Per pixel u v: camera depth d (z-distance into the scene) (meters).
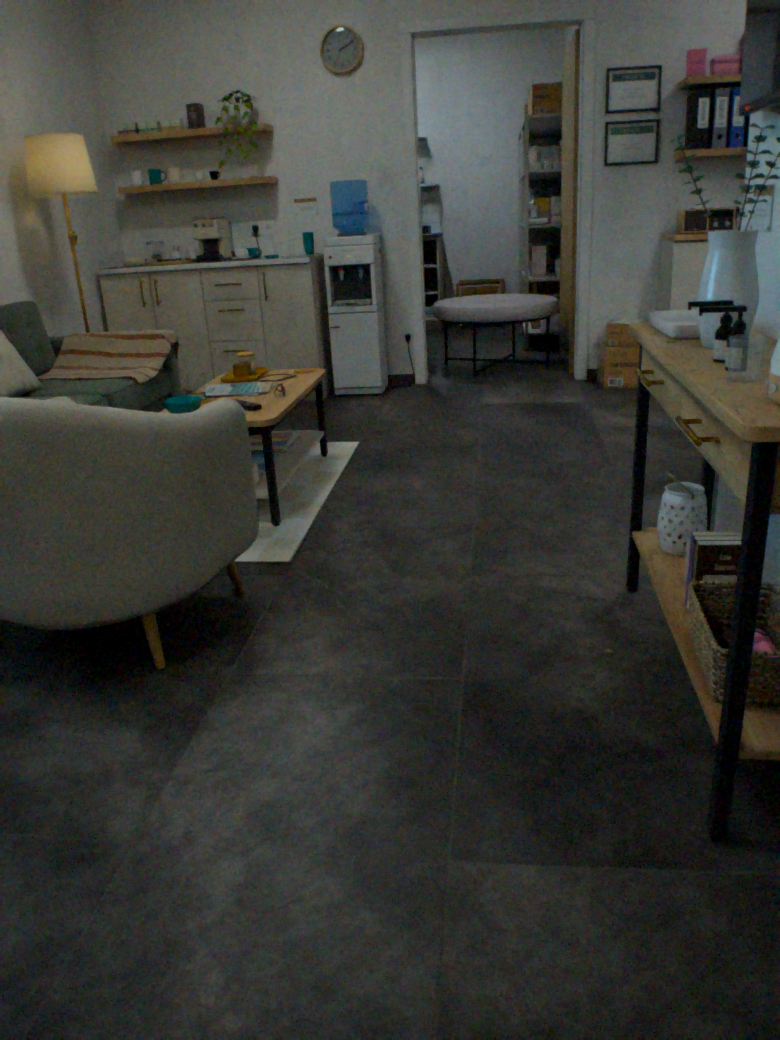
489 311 5.235
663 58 4.519
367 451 3.915
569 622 2.205
